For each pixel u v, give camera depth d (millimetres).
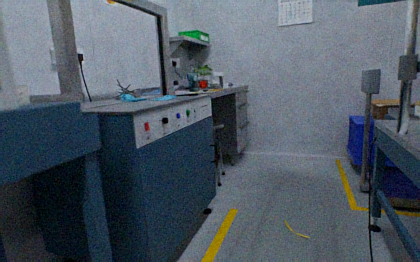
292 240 1278
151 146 924
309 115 2508
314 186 1874
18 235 1112
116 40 1676
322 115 2466
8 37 1065
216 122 2064
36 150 515
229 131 2335
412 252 835
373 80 1513
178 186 1125
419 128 1021
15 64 1093
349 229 1340
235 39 2623
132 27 1828
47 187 1047
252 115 2711
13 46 1084
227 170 2299
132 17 1826
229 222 1470
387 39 2167
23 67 1124
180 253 1227
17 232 1108
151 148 924
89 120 642
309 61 2417
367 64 2254
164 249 1018
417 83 2150
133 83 1851
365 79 1595
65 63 884
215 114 2352
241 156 2678
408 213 1453
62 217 1049
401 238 932
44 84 1217
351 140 2202
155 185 952
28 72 1145
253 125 2727
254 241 1287
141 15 1925
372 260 1093
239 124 2398
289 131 2606
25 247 1141
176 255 1214
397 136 936
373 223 1326
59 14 853
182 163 1159
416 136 905
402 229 941
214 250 1235
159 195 979
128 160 866
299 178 2034
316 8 2312
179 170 1132
